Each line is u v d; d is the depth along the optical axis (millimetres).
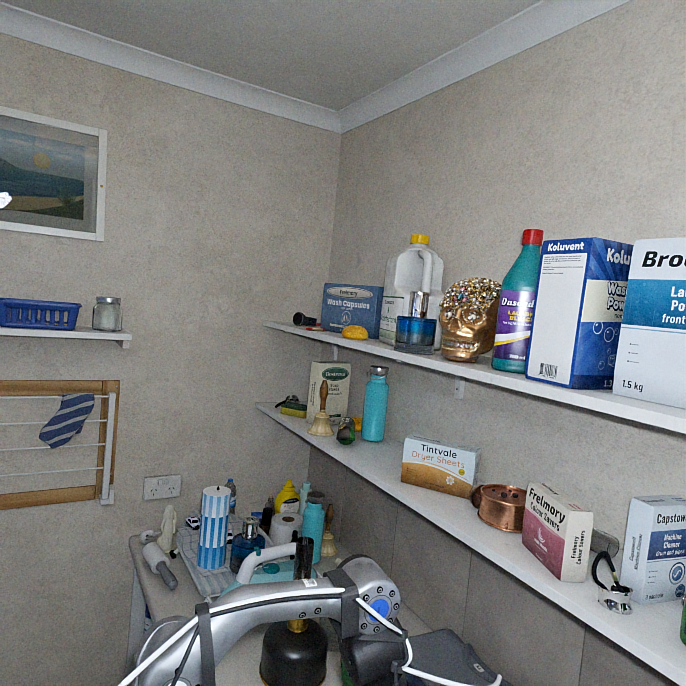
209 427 1826
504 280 972
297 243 1903
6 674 1615
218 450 1853
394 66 1470
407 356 1130
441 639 1257
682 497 886
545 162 1148
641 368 774
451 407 1370
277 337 1911
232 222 1775
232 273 1797
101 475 1660
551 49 1150
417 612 1445
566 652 1051
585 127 1069
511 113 1237
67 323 1524
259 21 1304
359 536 1710
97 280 1594
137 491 1733
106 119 1554
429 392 1449
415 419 1497
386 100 1658
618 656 962
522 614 1143
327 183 1933
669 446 905
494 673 1176
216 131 1713
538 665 1106
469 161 1350
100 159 1543
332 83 1626
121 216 1605
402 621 1415
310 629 1187
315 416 1547
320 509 1652
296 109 1818
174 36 1432
